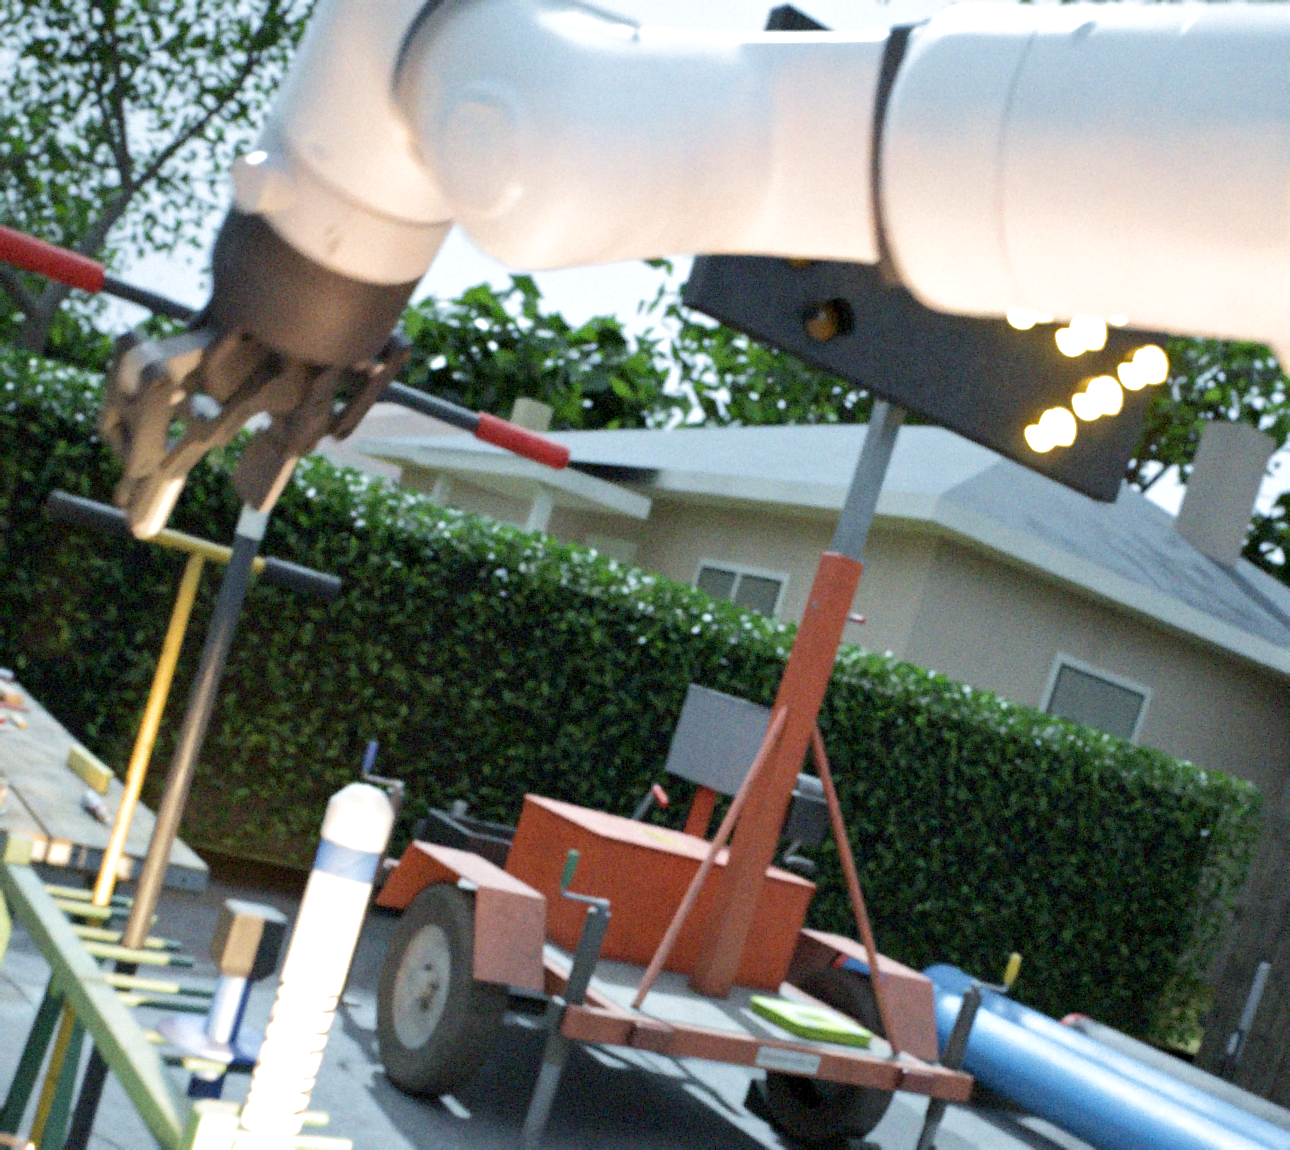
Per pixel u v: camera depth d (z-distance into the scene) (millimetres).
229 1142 1274
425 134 542
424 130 542
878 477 4652
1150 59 427
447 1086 4445
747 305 4161
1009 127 444
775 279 4186
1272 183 411
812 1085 5493
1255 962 9397
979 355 4570
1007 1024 6809
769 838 4724
